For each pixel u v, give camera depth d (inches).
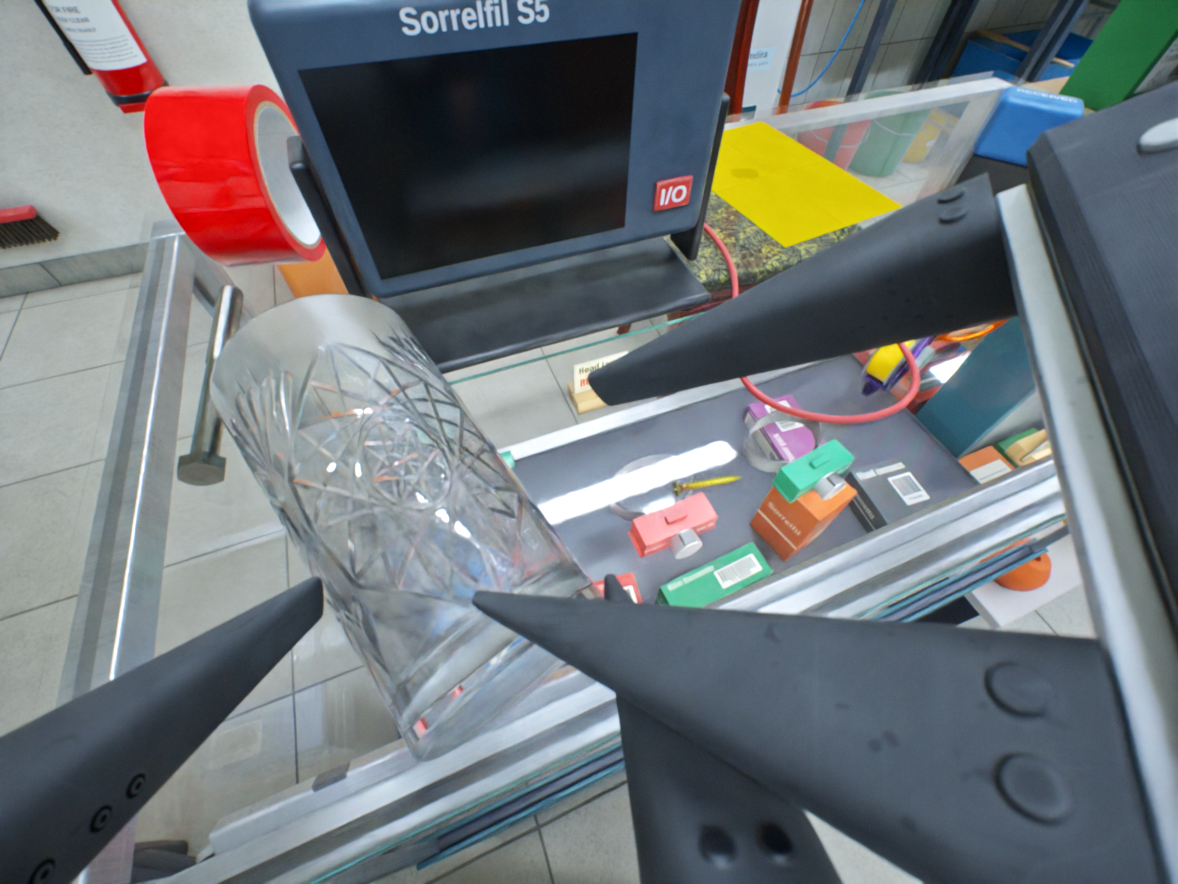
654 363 5.45
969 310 3.83
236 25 57.18
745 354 4.91
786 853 2.39
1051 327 2.91
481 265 10.37
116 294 69.03
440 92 7.76
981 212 3.51
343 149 7.84
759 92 63.50
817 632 2.31
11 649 41.89
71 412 56.77
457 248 9.86
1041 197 3.34
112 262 69.86
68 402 57.62
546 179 9.49
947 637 2.00
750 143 18.33
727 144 18.25
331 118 7.48
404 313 11.77
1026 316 3.07
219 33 57.14
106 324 65.44
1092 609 2.01
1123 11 21.78
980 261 3.55
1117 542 2.08
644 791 2.96
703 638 2.66
